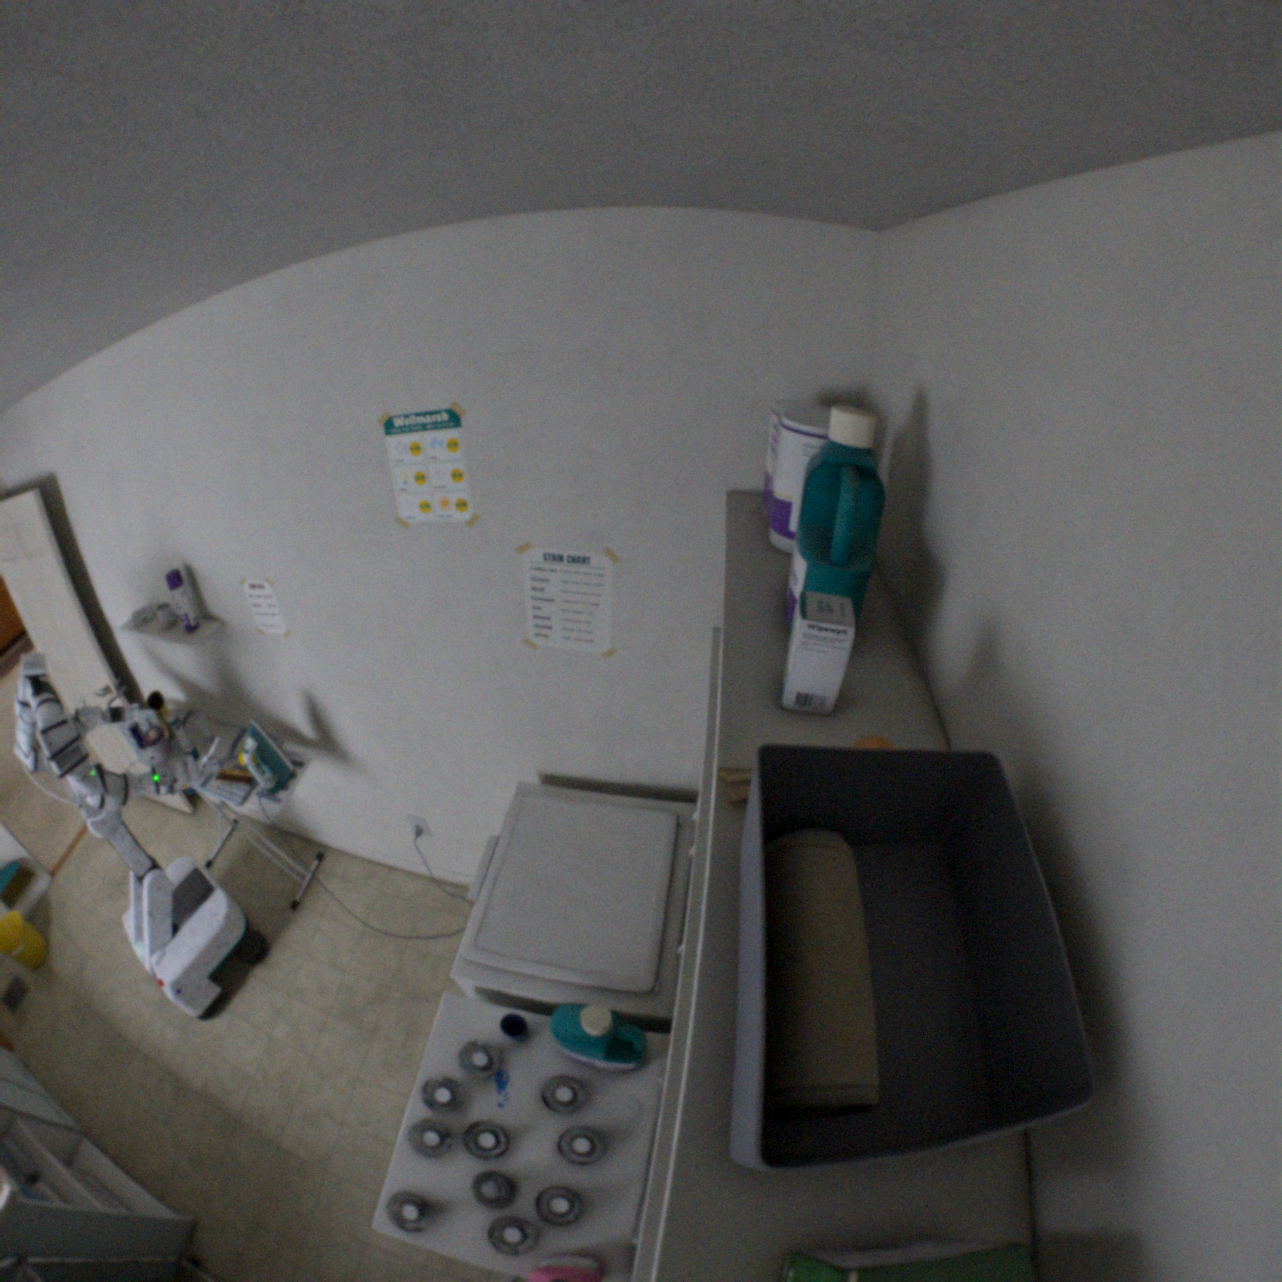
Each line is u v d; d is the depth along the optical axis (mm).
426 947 2041
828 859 374
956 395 565
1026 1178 185
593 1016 866
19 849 1517
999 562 479
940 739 572
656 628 1397
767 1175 232
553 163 494
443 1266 894
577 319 992
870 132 297
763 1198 218
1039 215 297
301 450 1219
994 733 464
